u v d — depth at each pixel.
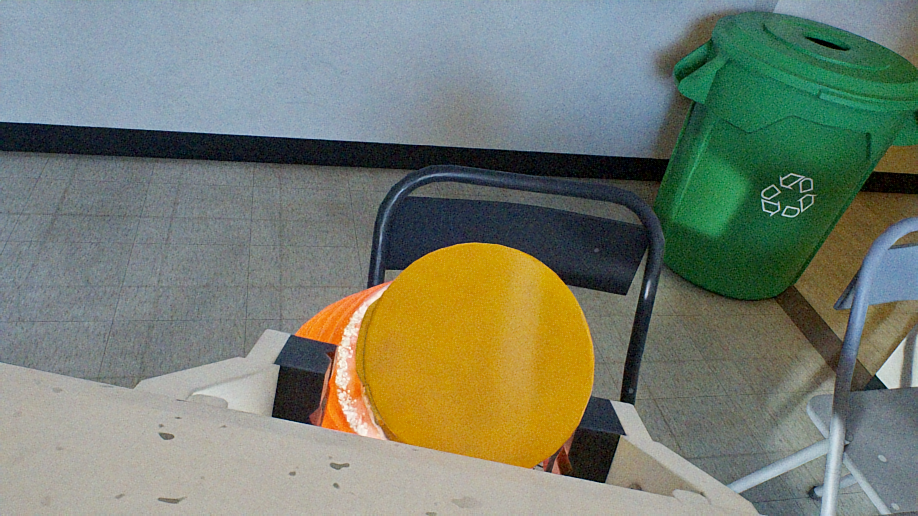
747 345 1.946
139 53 1.968
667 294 2.073
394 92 2.201
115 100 2.041
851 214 2.714
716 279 2.076
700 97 1.921
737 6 2.243
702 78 1.889
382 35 2.075
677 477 0.112
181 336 1.607
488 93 2.269
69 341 1.538
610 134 2.469
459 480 0.082
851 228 2.619
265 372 0.116
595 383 1.721
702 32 2.279
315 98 2.161
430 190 2.309
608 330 1.892
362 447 0.084
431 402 0.111
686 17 2.233
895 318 2.184
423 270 0.117
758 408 1.751
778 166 1.818
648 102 2.413
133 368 1.509
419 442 0.109
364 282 1.875
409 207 0.892
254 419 0.085
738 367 1.864
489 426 0.112
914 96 1.707
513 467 0.089
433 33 2.102
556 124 2.397
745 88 1.778
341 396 0.136
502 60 2.203
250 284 1.789
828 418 1.109
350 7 2.003
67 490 0.066
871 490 1.007
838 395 1.037
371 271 0.894
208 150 2.198
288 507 0.070
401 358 0.113
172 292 1.717
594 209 2.397
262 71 2.073
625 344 1.858
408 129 2.296
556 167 2.511
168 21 1.928
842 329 2.087
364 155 2.322
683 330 1.949
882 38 2.433
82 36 1.908
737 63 1.774
